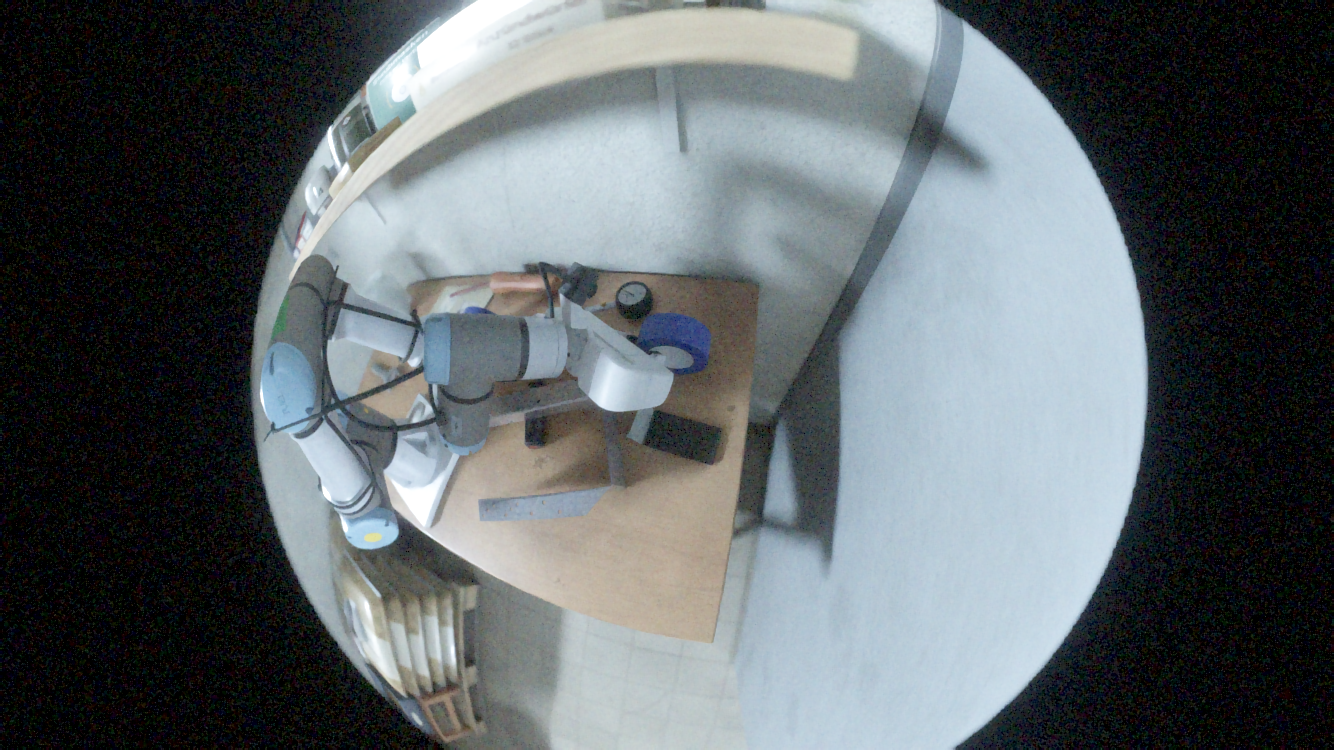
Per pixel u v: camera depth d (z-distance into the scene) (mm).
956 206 182
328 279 112
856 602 274
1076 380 71
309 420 82
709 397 418
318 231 90
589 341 285
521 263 536
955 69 94
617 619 297
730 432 397
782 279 494
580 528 349
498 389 436
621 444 395
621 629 924
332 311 123
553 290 492
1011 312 132
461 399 220
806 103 219
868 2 69
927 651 125
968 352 185
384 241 435
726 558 330
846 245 395
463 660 670
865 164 268
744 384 424
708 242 447
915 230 265
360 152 67
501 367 230
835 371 544
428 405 413
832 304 524
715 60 59
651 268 521
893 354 325
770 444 1204
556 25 55
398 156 73
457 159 288
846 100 201
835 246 402
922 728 58
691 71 205
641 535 345
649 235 449
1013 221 113
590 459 387
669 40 52
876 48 126
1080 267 57
